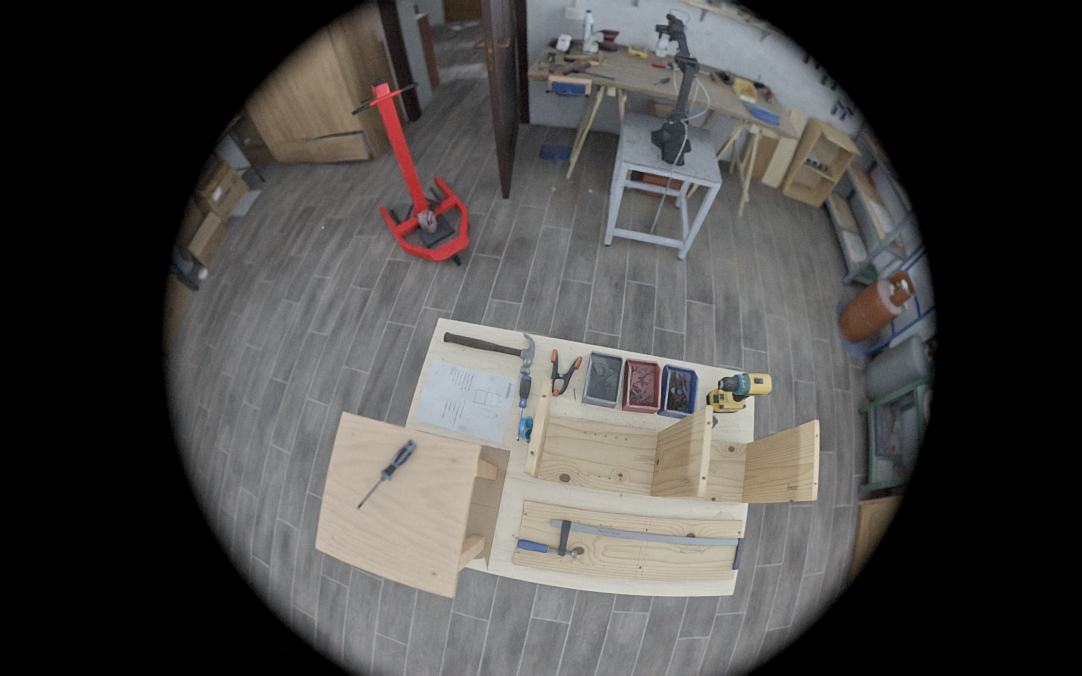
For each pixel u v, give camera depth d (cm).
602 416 109.5
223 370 165.6
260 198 229.6
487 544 92.9
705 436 69.8
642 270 194.1
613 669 111.6
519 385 113.3
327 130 204.9
